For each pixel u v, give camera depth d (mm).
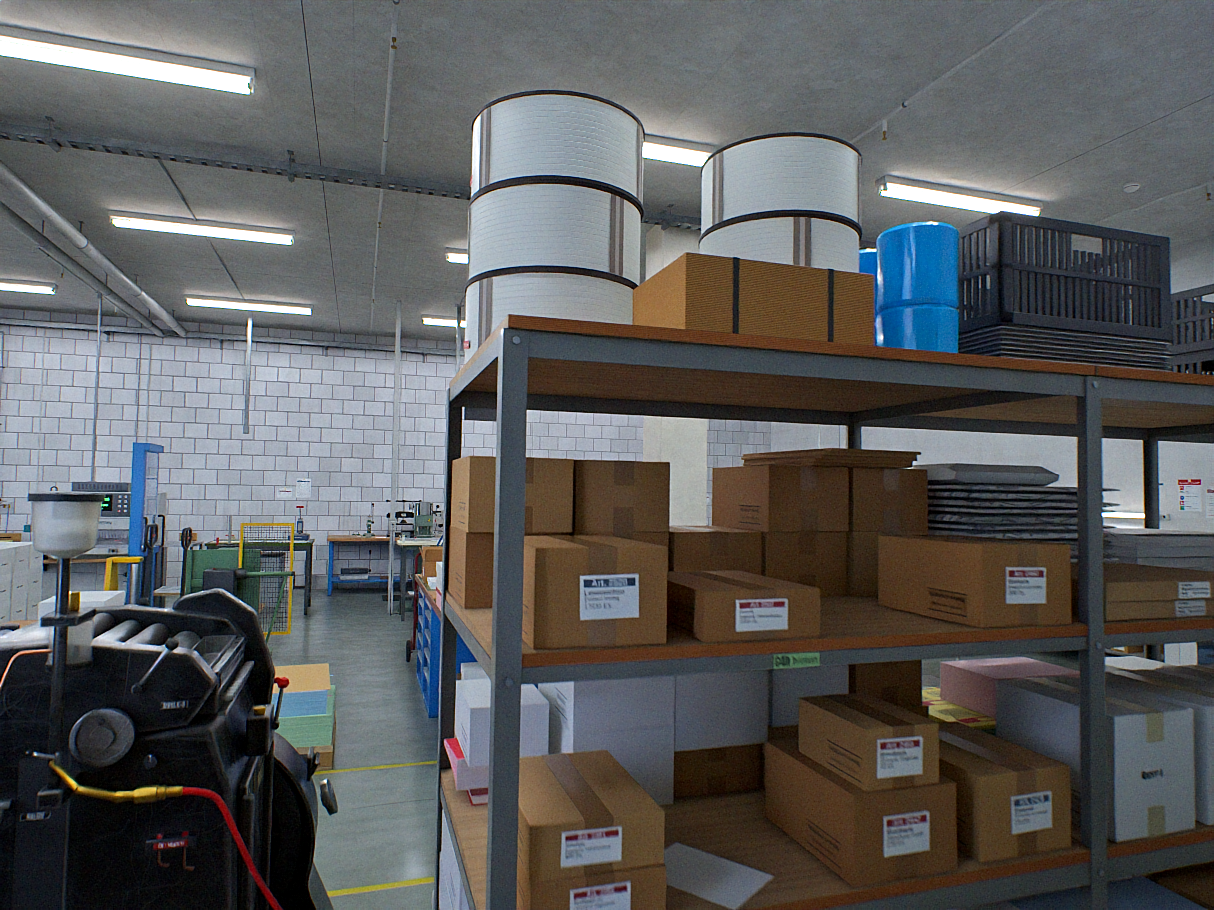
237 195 6503
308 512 12034
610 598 1249
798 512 1863
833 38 4126
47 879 1481
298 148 5579
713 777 1774
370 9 3941
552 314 1599
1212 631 1639
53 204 6783
